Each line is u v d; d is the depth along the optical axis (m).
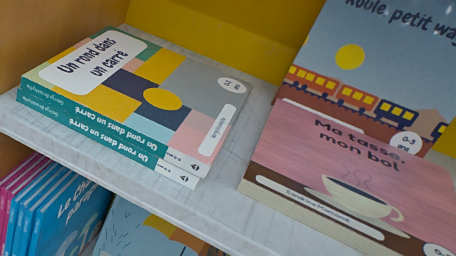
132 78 0.404
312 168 0.373
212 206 0.331
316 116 0.453
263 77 0.533
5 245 0.488
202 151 0.334
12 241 0.481
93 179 0.357
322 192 0.348
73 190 0.497
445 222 0.350
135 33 0.569
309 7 0.476
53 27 0.421
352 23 0.424
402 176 0.393
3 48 0.362
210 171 0.365
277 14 0.494
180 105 0.383
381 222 0.333
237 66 0.543
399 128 0.432
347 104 0.446
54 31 0.427
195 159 0.325
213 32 0.538
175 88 0.406
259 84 0.523
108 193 0.687
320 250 0.317
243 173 0.365
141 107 0.367
